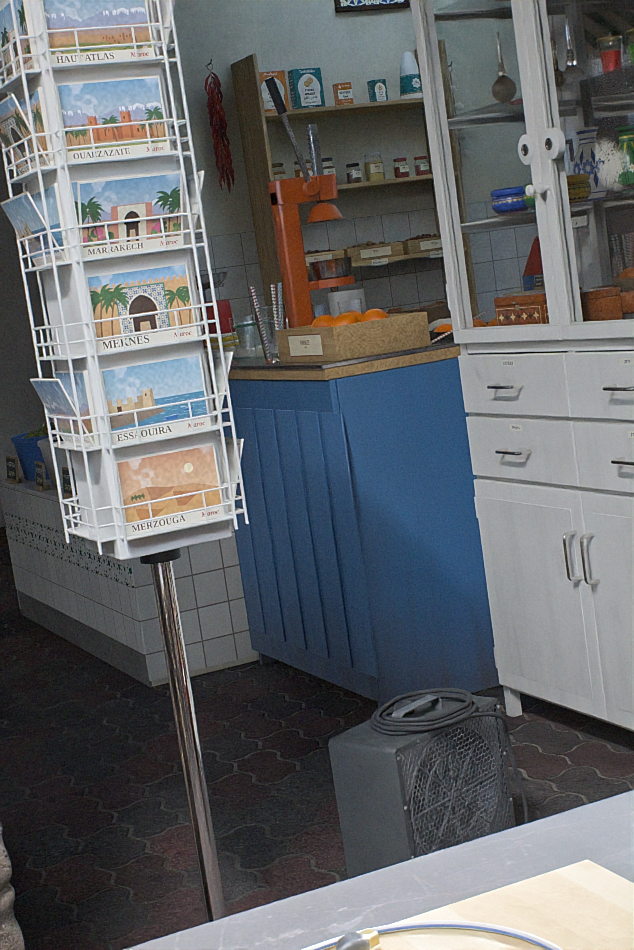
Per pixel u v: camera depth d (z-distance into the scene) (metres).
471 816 2.789
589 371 3.132
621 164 2.921
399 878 0.783
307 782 3.456
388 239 7.525
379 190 7.491
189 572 4.502
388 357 3.800
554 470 3.316
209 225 7.132
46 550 5.282
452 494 3.900
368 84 7.286
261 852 3.072
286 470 4.058
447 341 3.939
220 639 4.556
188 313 2.151
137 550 2.149
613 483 3.128
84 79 2.076
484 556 3.657
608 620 3.232
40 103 2.065
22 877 3.120
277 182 4.172
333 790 3.377
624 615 3.176
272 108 7.048
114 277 2.102
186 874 3.018
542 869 0.769
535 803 3.126
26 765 3.889
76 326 2.127
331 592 3.939
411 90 7.316
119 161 2.104
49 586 5.342
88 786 3.649
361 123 7.428
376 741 2.695
